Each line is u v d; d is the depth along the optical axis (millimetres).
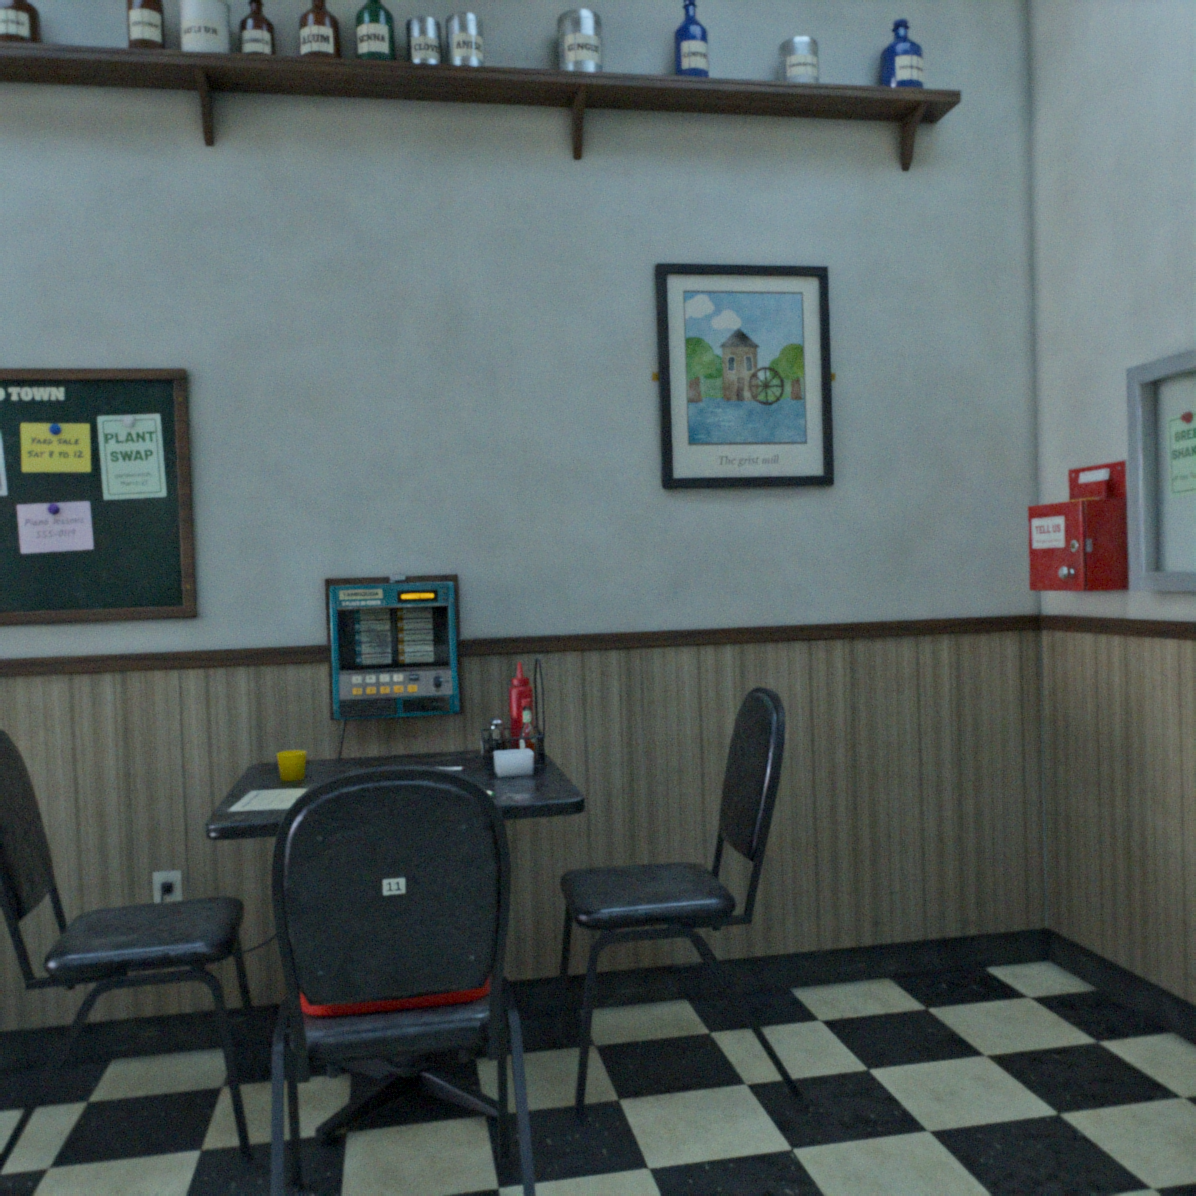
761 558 3165
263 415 2909
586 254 3055
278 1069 1916
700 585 3134
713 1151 2315
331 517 2946
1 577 2794
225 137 2878
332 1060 1879
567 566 3064
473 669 3019
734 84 2968
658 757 3118
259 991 2934
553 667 3059
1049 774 3311
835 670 3209
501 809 2260
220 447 2891
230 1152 2377
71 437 2817
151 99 2843
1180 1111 2418
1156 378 2691
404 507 2980
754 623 3165
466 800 1753
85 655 2828
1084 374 3079
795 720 3190
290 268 2914
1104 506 2910
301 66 2764
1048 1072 2623
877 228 3208
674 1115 2475
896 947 3260
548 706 3058
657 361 3098
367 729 2971
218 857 2908
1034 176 3278
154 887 2876
